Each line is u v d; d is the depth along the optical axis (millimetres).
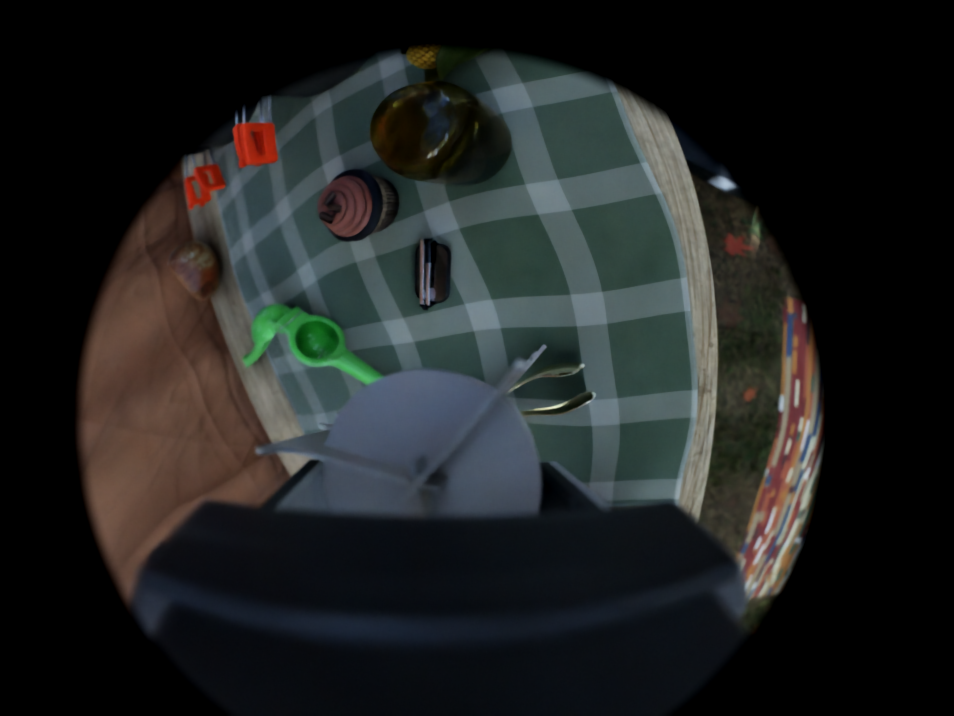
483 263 258
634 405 260
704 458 250
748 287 631
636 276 210
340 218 226
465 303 284
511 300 265
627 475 295
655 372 238
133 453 365
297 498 82
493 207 229
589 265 222
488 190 223
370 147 235
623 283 217
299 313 335
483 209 233
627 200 182
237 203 329
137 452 373
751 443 825
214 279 386
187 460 474
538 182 204
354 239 254
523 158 198
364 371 337
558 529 50
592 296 234
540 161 194
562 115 164
